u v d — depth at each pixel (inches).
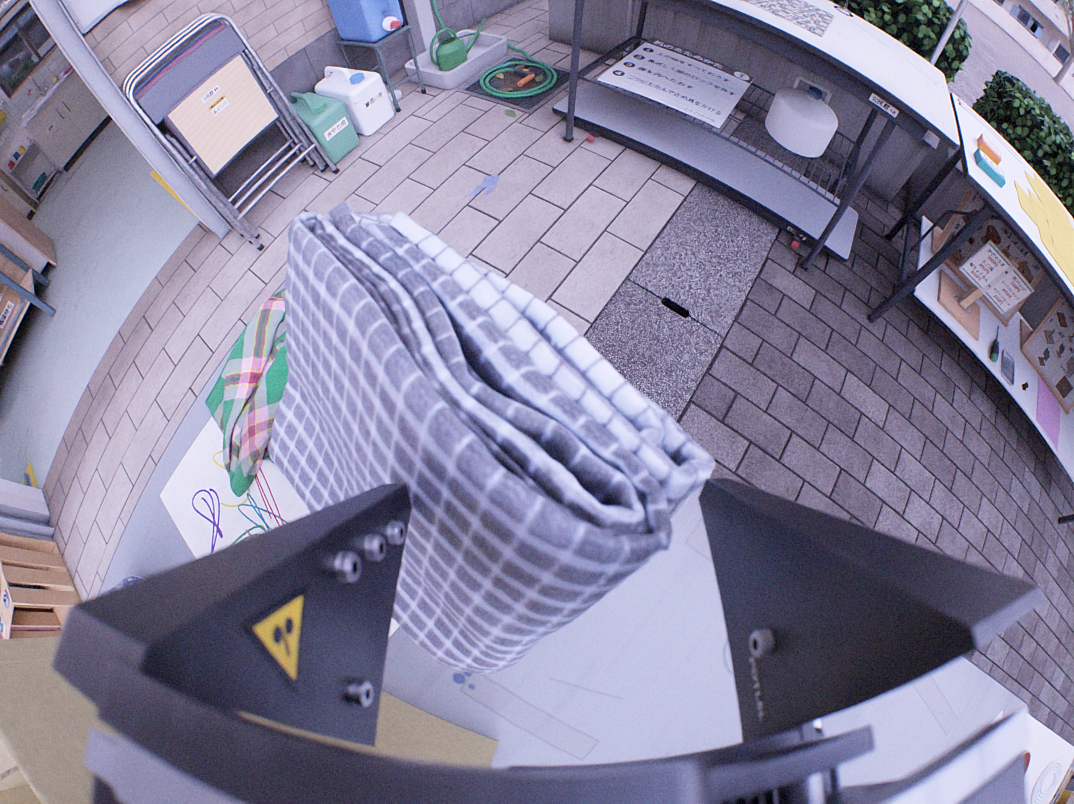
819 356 46.03
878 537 2.25
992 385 43.61
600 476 4.26
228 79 36.23
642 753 11.16
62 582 36.18
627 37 54.73
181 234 57.53
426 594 6.34
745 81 46.16
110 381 49.31
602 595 4.23
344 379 5.44
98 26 17.36
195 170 42.06
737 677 3.31
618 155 56.45
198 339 50.24
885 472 41.31
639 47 48.64
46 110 55.05
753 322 47.60
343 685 2.72
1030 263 30.66
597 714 11.74
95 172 73.96
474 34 62.51
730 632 3.65
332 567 2.91
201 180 41.73
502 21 72.45
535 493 3.73
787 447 42.98
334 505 3.71
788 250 50.75
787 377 45.39
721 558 4.11
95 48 19.29
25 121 50.43
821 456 42.45
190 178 43.24
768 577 3.05
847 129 48.93
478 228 52.75
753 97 56.13
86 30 16.05
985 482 39.36
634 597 12.94
